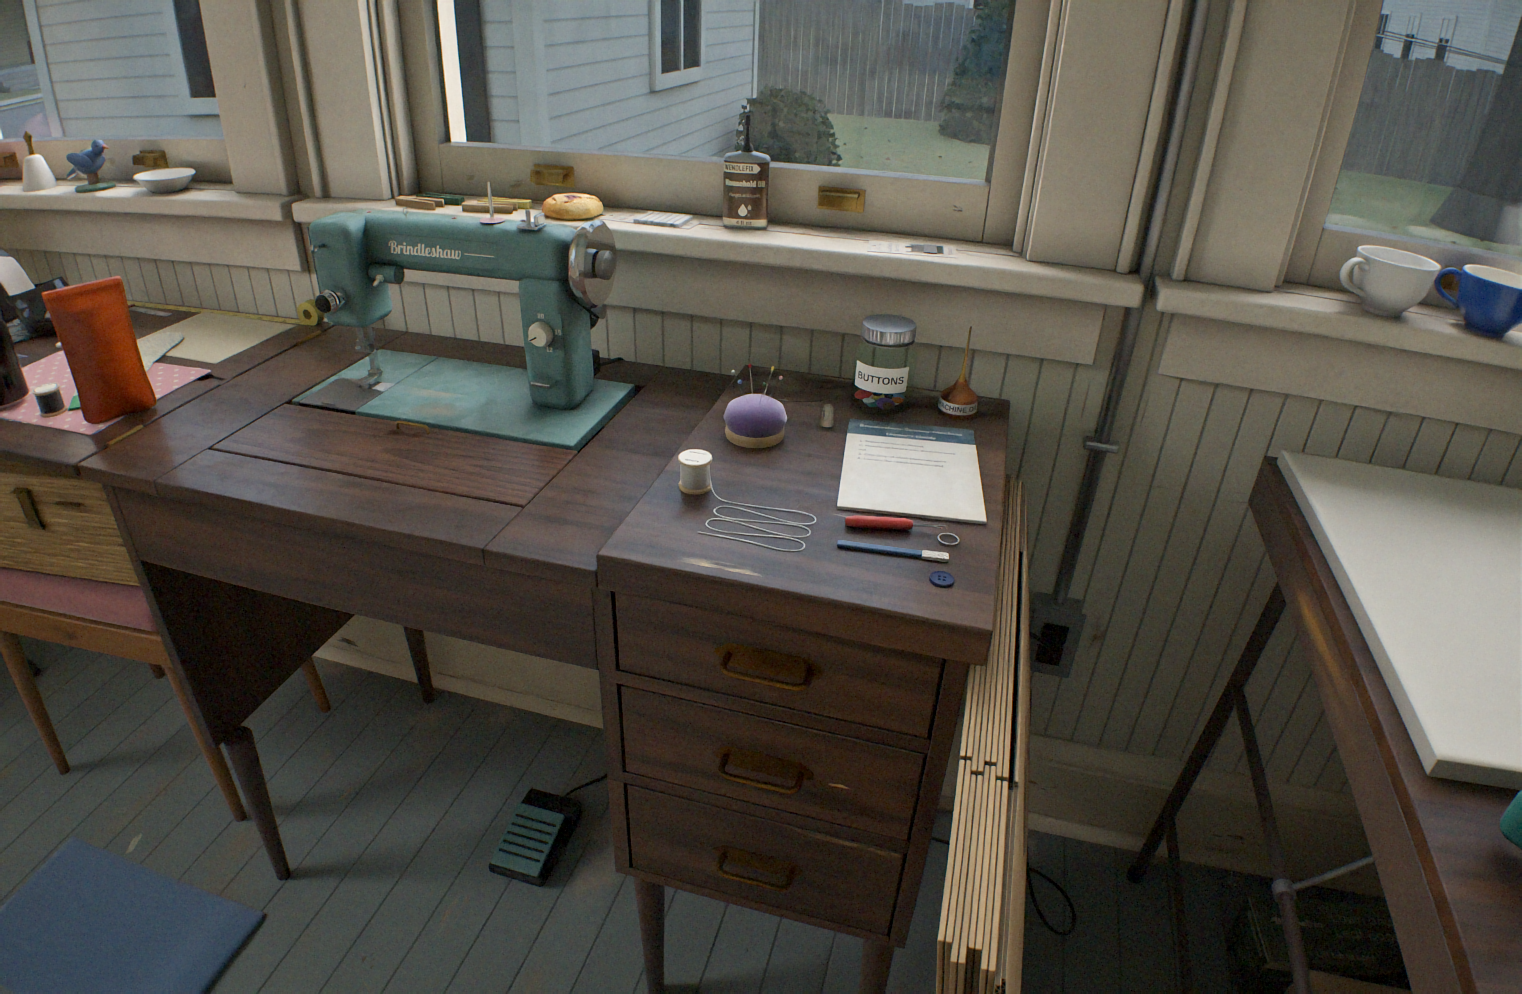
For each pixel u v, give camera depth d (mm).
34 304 1234
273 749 1541
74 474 919
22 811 1376
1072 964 1235
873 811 844
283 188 1234
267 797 1231
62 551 1183
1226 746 1297
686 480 851
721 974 1218
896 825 845
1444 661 664
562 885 1333
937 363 1128
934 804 815
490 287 1236
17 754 1483
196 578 1073
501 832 1414
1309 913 1183
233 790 1373
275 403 1052
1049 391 1105
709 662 806
